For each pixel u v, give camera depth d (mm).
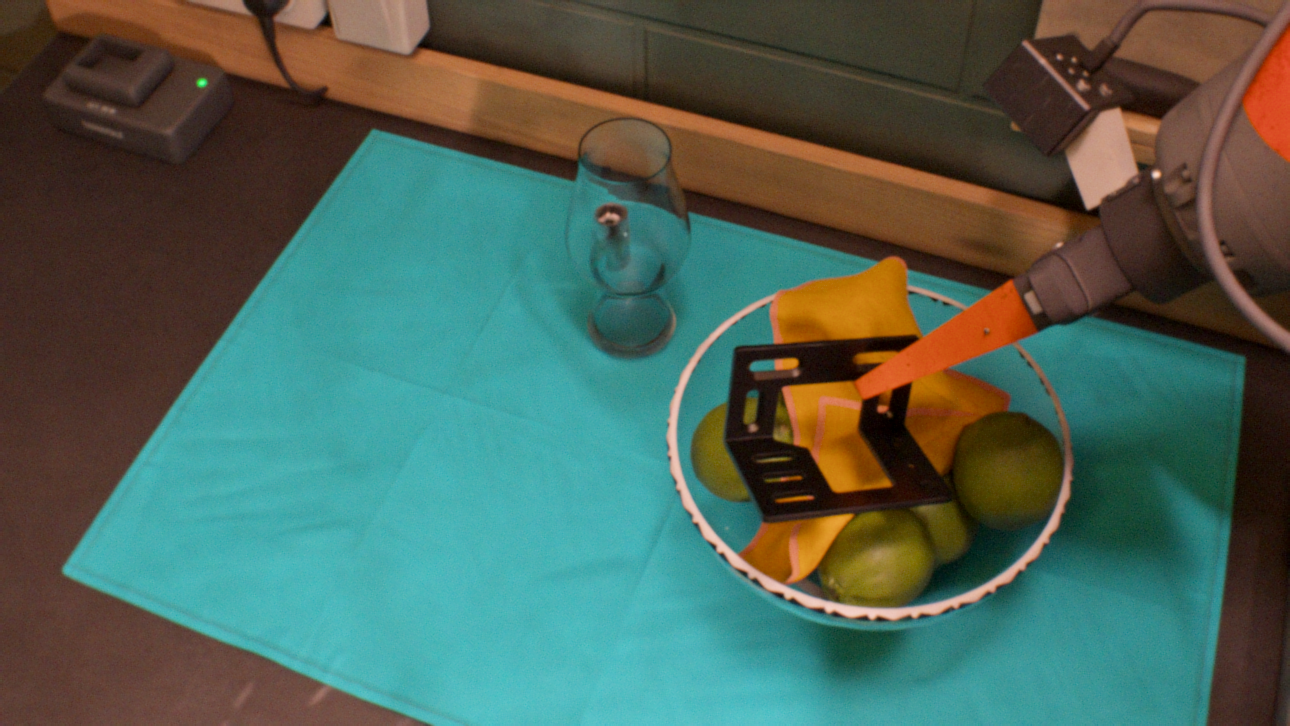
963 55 940
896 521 731
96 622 825
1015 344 831
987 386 854
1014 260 1029
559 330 996
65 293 1006
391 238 1052
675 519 891
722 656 826
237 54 1155
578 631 834
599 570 864
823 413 786
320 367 967
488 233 1057
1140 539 888
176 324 990
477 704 799
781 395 817
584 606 846
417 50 1097
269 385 954
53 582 842
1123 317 1019
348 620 834
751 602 851
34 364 960
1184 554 882
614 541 880
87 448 913
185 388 950
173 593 840
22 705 783
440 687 805
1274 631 844
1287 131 523
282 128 1134
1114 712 804
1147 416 957
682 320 1004
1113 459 932
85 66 1108
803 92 1014
